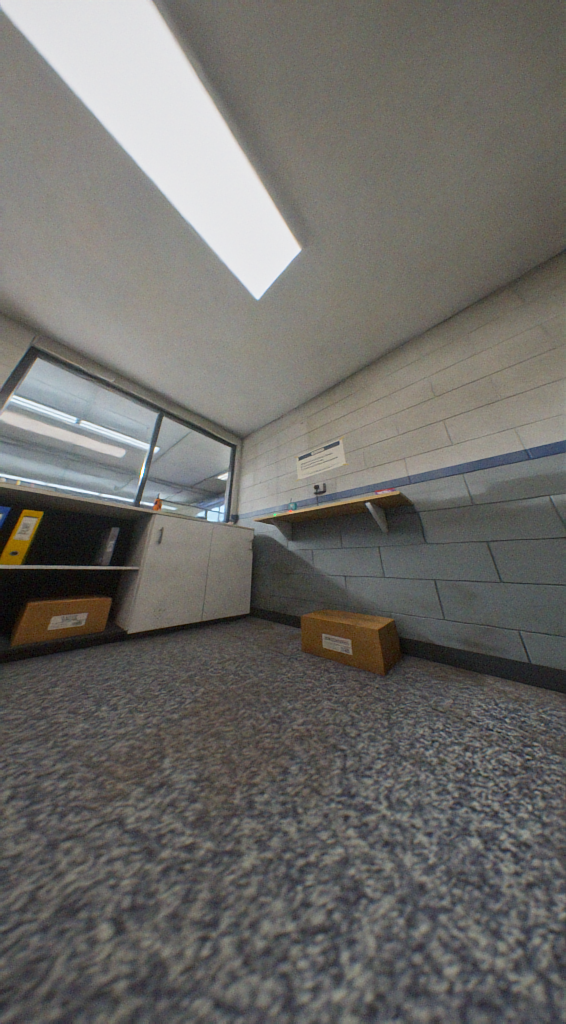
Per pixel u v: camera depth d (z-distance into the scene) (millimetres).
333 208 958
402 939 237
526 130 780
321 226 1009
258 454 2364
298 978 214
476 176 873
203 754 465
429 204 942
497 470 1006
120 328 1463
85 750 469
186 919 248
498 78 699
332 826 340
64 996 202
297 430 2041
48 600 1061
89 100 729
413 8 614
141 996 203
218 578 1567
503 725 571
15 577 1140
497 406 1074
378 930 243
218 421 2384
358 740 511
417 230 1015
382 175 875
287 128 785
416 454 1265
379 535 1275
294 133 794
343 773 428
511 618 853
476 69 687
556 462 890
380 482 1362
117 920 246
